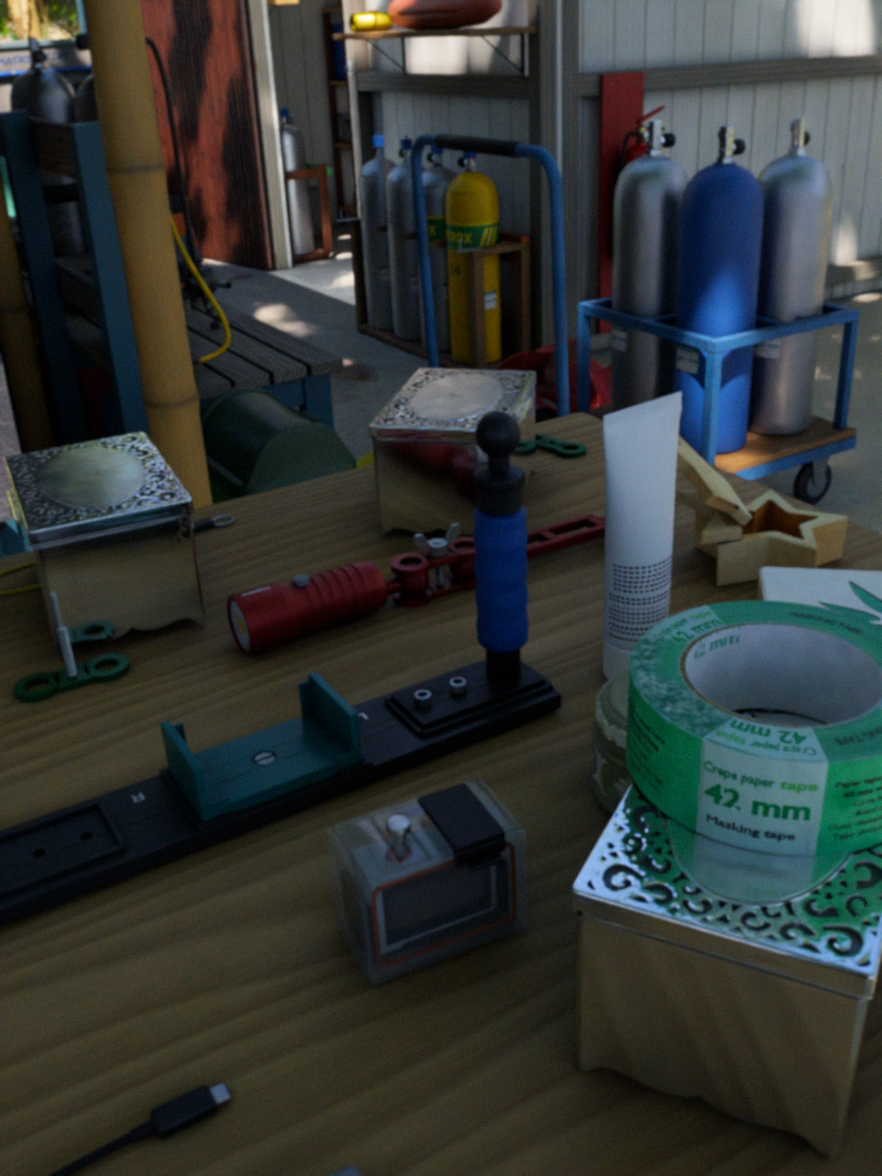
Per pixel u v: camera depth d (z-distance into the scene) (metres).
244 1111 0.434
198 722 0.680
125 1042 0.466
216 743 0.659
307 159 6.949
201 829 0.567
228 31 5.507
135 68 1.647
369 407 3.801
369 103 4.770
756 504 0.847
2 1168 0.414
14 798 0.620
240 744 0.621
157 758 0.648
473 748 0.644
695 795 0.420
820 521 0.815
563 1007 0.473
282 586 0.750
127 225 1.738
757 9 4.103
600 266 4.061
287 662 0.739
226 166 5.904
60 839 0.566
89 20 1.615
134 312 1.809
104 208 2.301
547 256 3.942
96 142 2.245
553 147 3.792
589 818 0.584
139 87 1.660
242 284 5.698
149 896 0.545
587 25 3.763
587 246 4.098
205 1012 0.479
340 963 0.501
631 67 3.914
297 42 6.650
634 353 2.811
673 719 0.419
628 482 0.633
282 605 0.739
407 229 4.240
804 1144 0.410
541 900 0.531
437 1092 0.438
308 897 0.540
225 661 0.744
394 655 0.741
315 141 6.933
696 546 0.864
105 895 0.547
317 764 0.601
